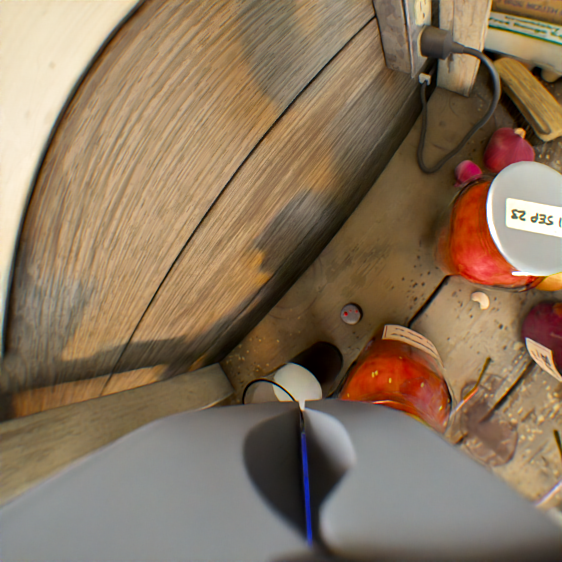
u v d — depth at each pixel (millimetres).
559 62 153
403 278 227
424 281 213
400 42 167
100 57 60
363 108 231
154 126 97
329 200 292
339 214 348
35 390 76
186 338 229
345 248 278
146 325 162
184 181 128
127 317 139
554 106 150
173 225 138
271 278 303
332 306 253
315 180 240
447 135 263
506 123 219
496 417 100
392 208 268
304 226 281
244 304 289
